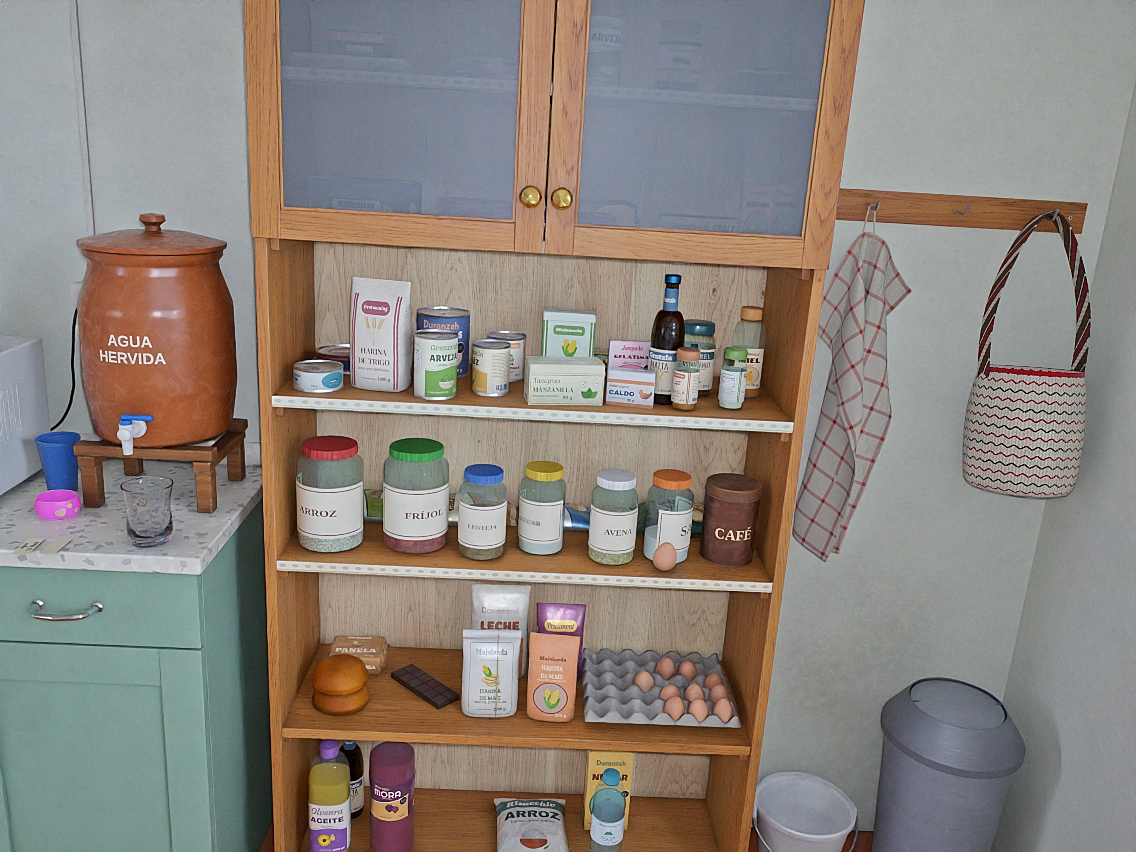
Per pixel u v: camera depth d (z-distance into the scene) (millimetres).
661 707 1852
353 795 2047
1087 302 1832
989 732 1883
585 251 1510
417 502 1698
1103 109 1819
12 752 1648
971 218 1857
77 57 1752
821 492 1936
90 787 1670
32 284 1875
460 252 1840
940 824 1922
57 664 1593
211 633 1634
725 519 1732
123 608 1566
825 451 1922
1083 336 1853
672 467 1972
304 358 1801
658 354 1653
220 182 1827
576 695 1933
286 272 1642
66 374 1928
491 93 1448
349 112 1452
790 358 1661
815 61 1443
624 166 1482
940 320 1929
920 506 2043
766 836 2048
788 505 1658
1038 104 1814
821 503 1936
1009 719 1932
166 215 1843
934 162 1841
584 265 1851
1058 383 1770
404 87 1443
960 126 1823
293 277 1691
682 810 2157
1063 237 1846
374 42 1424
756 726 1783
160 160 1814
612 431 1947
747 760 1822
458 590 2041
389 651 2054
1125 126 1829
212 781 1684
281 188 1478
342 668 1821
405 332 1632
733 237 1508
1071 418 1776
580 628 1945
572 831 2070
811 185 1488
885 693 2171
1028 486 1795
